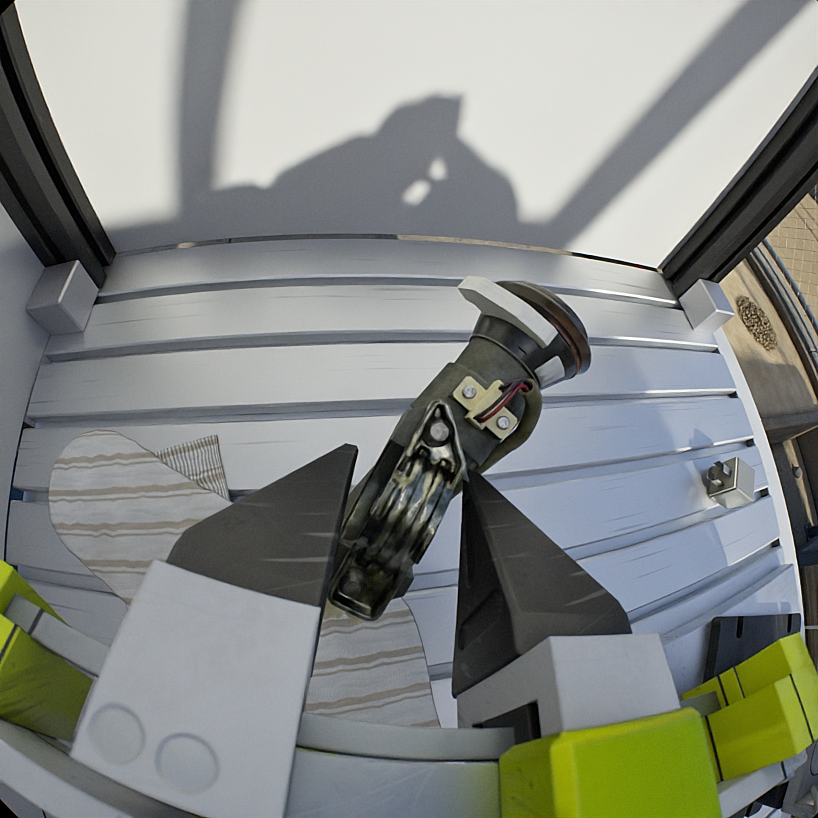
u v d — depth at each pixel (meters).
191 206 0.216
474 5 0.121
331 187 0.228
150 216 0.212
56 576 0.147
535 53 0.147
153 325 0.212
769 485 0.250
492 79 0.164
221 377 0.206
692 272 0.291
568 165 0.223
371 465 0.201
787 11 0.068
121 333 0.206
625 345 0.289
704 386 0.274
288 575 0.053
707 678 0.154
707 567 0.205
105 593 0.145
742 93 0.141
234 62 0.134
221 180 0.204
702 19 0.102
